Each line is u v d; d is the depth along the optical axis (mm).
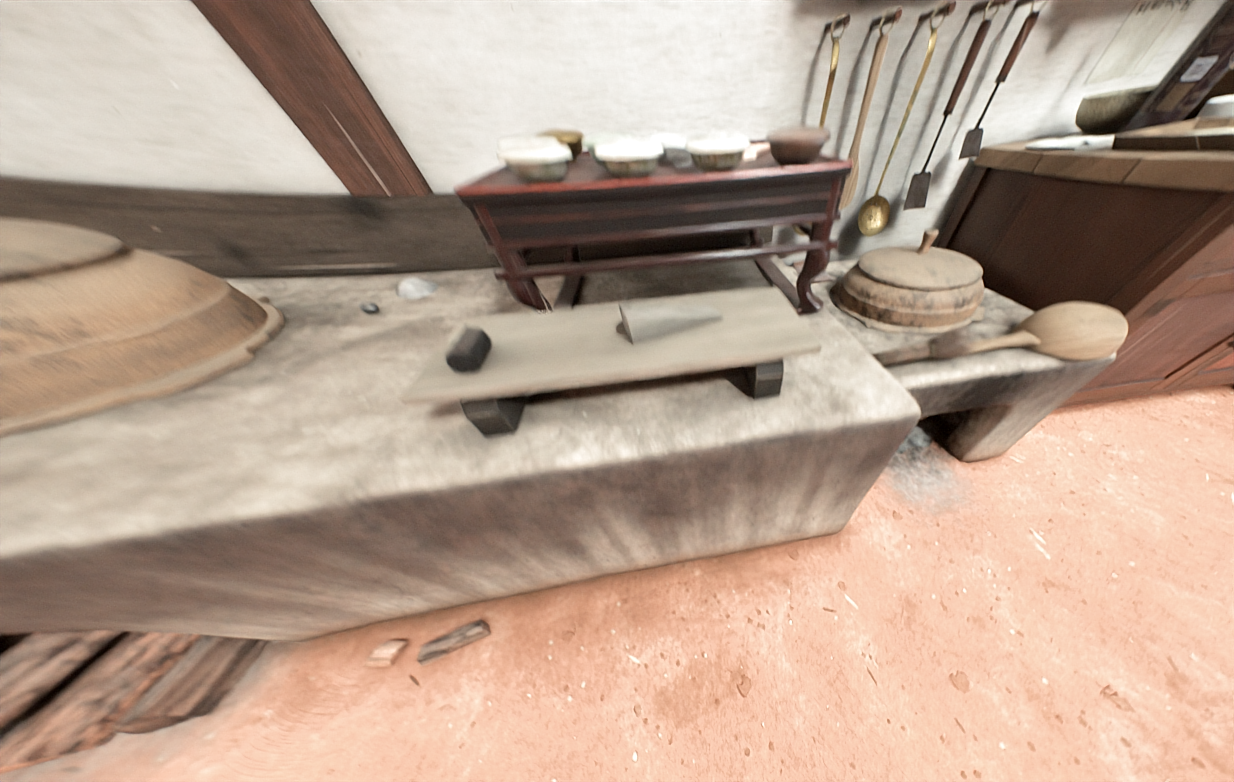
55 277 510
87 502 395
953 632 629
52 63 653
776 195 493
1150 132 707
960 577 697
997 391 672
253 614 546
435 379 393
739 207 496
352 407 499
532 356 423
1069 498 822
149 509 384
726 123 793
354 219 805
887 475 887
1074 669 592
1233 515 787
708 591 692
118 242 587
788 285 743
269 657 655
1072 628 633
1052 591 677
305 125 694
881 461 538
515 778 519
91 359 502
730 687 580
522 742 545
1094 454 915
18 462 441
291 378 557
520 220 462
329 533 421
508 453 422
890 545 750
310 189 774
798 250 556
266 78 653
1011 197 877
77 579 406
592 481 435
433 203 801
